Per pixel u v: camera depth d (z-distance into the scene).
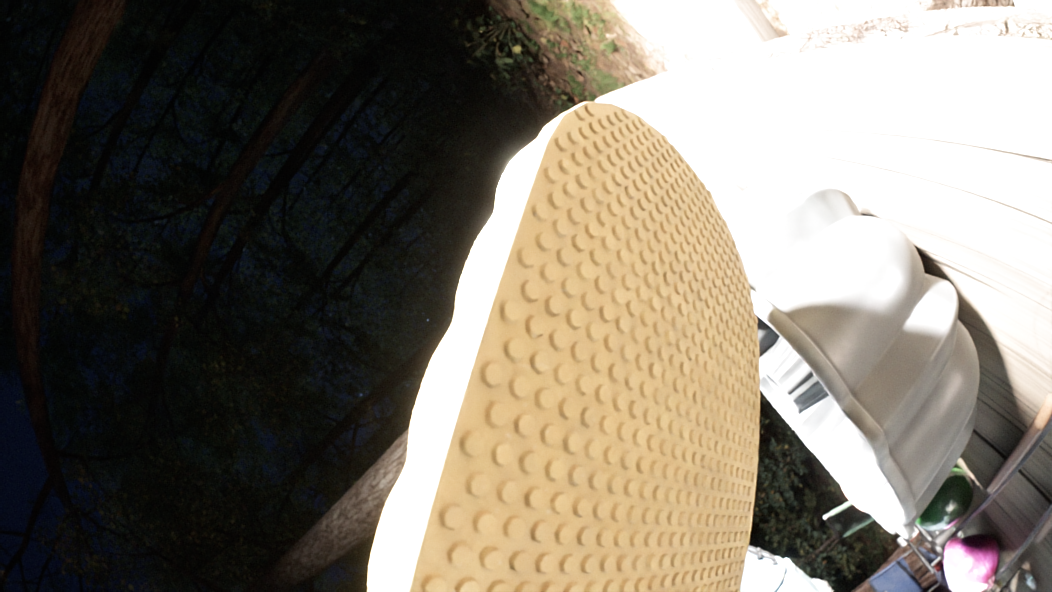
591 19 1.729
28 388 1.586
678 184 0.096
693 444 0.069
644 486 0.055
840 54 0.103
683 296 0.081
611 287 0.063
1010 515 0.095
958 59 0.054
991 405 0.112
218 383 5.986
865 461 0.212
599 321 0.059
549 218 0.058
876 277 0.114
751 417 0.093
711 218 0.108
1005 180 0.061
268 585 2.974
